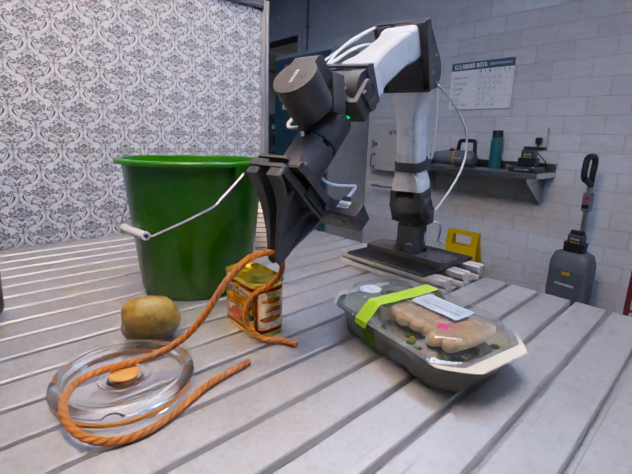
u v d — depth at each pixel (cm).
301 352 52.7
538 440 37.9
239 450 35.7
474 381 45.9
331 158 50.8
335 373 48.1
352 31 327.6
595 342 57.4
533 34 226.7
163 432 37.6
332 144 50.2
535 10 224.2
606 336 59.3
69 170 99.4
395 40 61.9
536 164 218.3
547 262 236.3
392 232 322.0
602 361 52.3
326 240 111.4
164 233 64.0
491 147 243.7
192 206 62.8
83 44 96.4
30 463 33.3
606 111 205.3
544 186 232.5
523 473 34.0
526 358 52.6
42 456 34.1
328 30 347.9
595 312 67.9
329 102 47.8
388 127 301.3
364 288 58.1
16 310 61.9
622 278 208.8
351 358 51.6
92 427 37.3
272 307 55.8
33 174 94.4
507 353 45.2
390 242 92.8
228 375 46.4
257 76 131.1
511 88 238.6
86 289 71.3
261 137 135.9
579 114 214.6
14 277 75.9
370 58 56.4
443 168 247.7
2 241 92.6
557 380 47.8
